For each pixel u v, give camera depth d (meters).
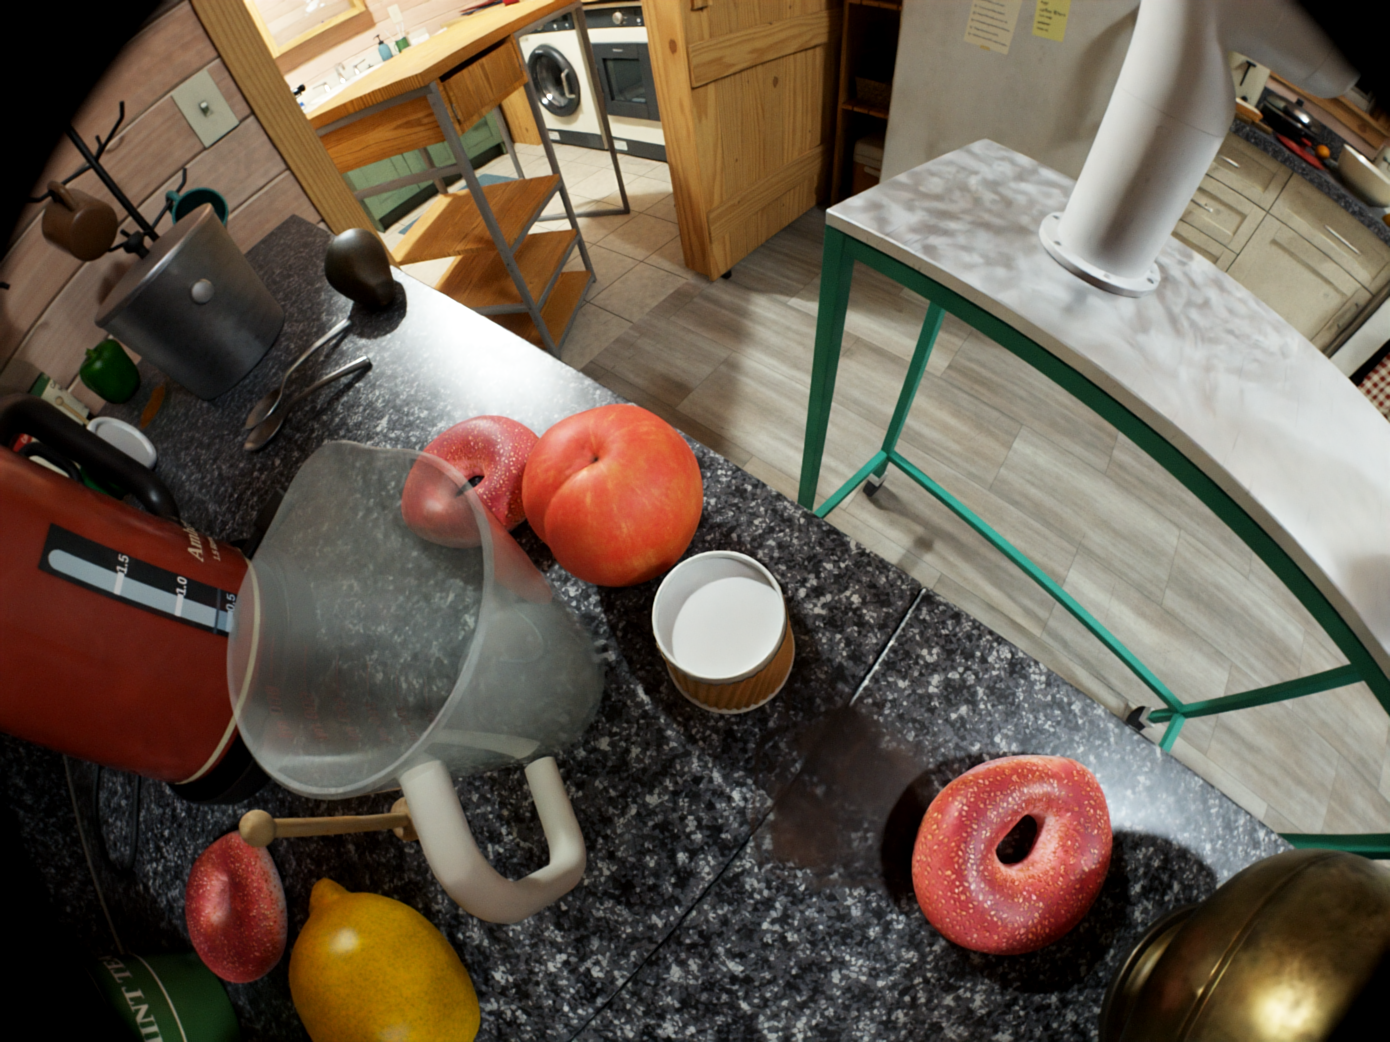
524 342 0.327
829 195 1.953
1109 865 0.165
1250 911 0.089
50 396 0.301
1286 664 0.945
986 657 0.213
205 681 0.165
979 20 0.869
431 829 0.096
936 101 1.155
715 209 1.428
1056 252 0.344
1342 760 0.784
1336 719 0.840
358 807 0.198
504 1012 0.155
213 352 0.320
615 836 0.191
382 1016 0.107
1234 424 0.268
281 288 0.437
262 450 0.313
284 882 0.177
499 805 0.199
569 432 0.192
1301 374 0.288
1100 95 0.840
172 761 0.150
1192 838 0.162
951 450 1.319
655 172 2.165
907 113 1.245
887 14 1.416
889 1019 0.149
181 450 0.334
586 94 2.035
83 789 0.188
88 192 0.269
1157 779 0.178
